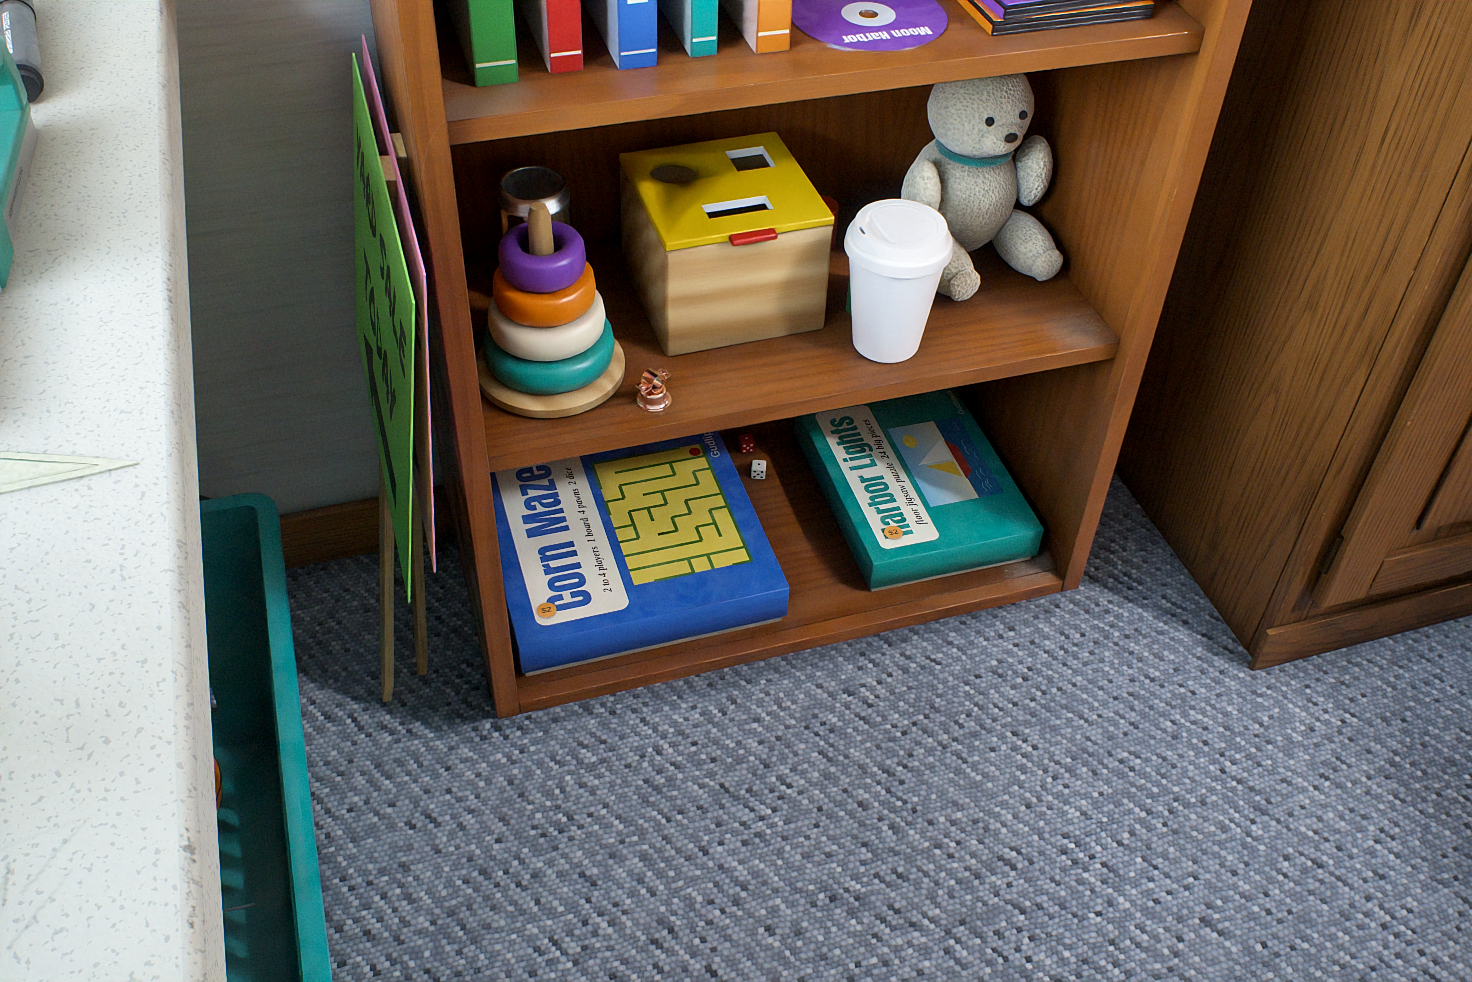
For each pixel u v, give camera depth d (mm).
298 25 1151
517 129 938
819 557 1471
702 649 1375
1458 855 1318
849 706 1427
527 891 1264
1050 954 1234
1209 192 1405
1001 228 1323
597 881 1274
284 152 1223
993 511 1460
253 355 1354
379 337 1109
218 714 1336
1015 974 1219
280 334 1347
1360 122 1179
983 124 1217
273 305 1323
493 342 1162
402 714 1403
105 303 666
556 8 938
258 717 1353
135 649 514
